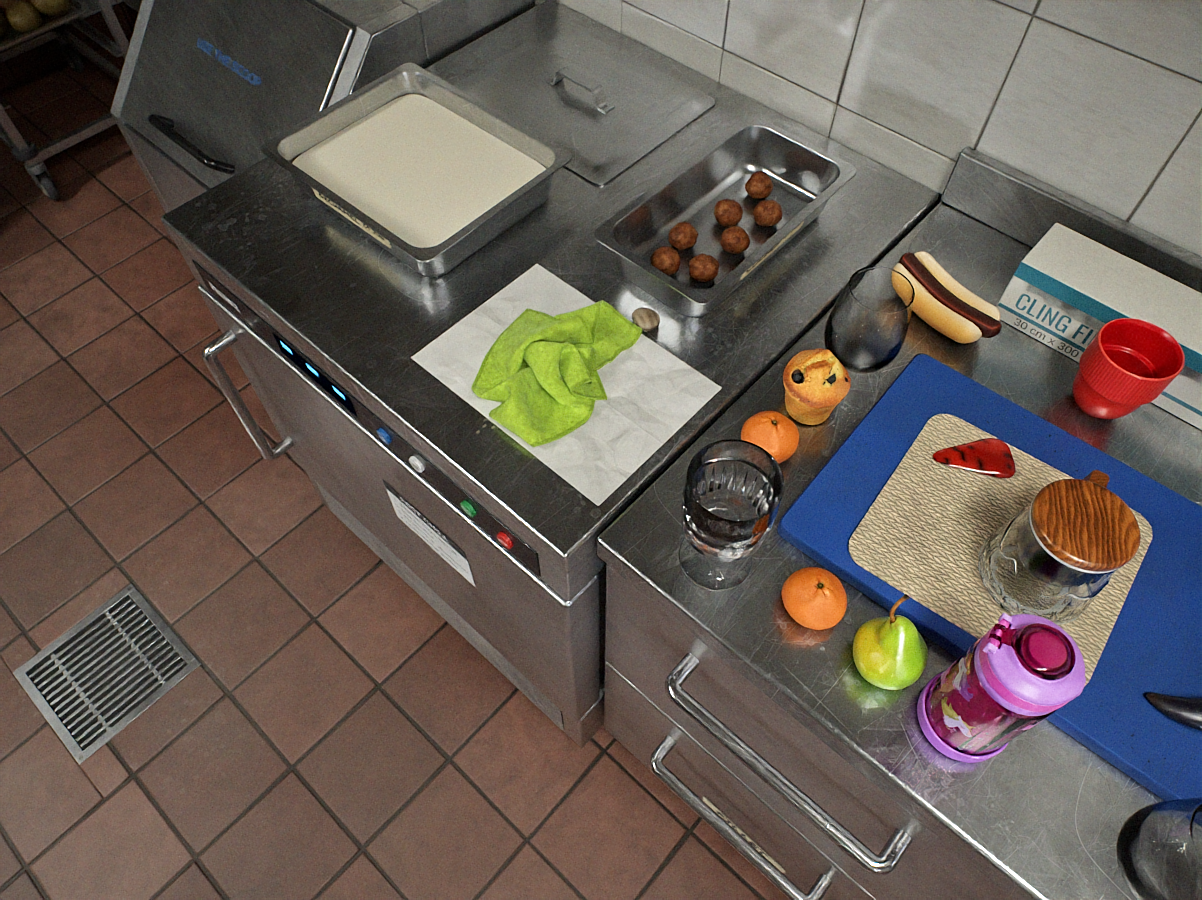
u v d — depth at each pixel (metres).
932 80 1.060
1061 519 0.700
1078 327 0.950
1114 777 0.721
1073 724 0.729
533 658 1.226
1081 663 0.609
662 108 1.240
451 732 1.592
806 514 0.844
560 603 0.944
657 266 1.031
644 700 1.144
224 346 1.233
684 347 0.989
